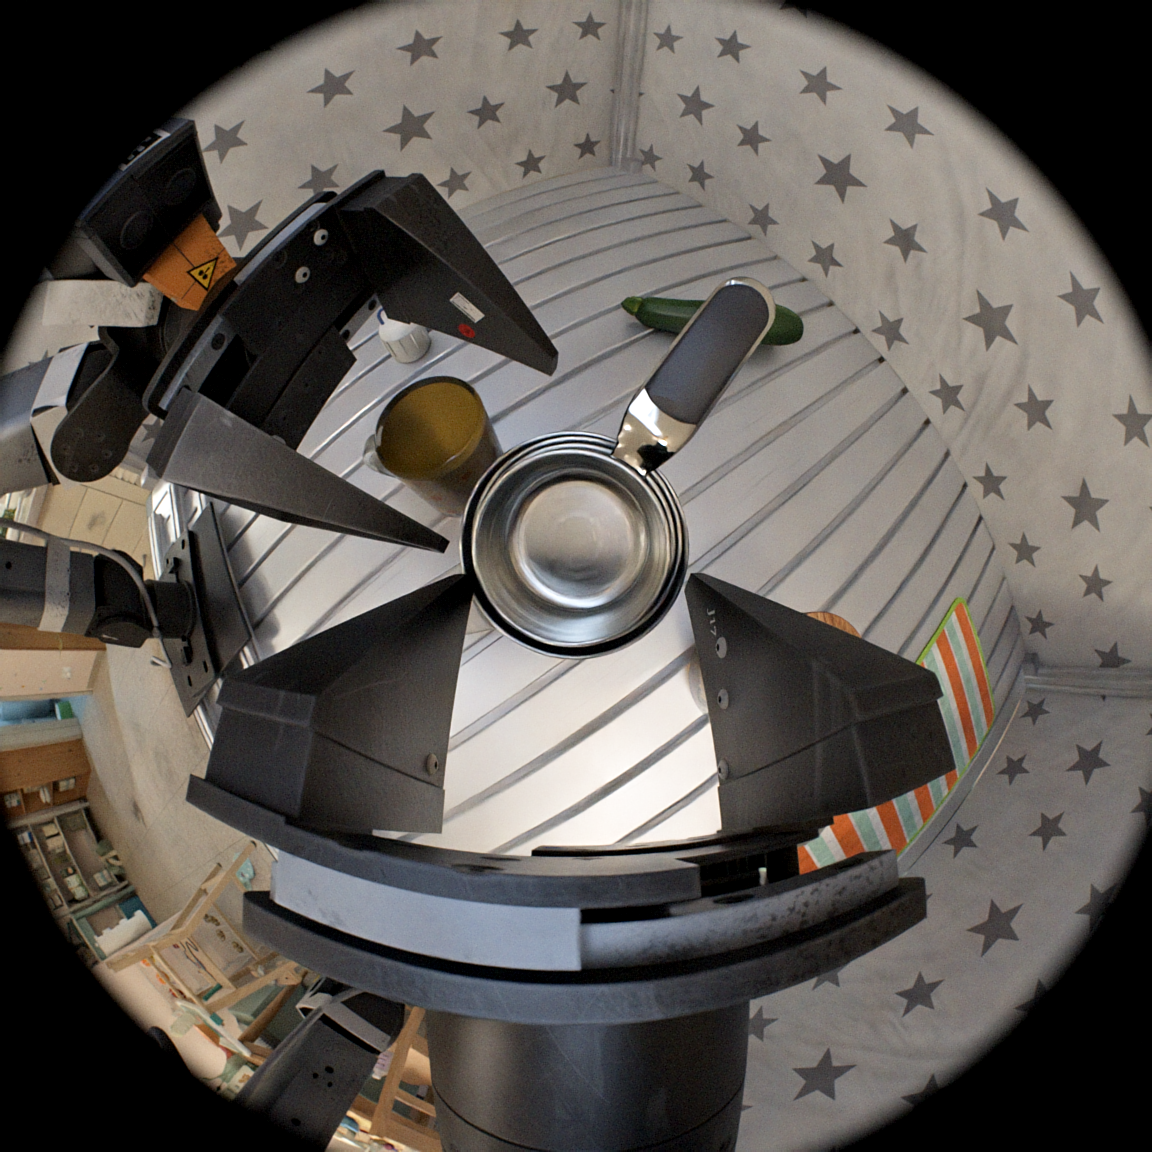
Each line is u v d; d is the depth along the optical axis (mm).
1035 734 217
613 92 208
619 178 367
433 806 85
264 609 296
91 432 53
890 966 156
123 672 971
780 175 225
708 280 335
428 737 88
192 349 55
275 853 248
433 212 72
